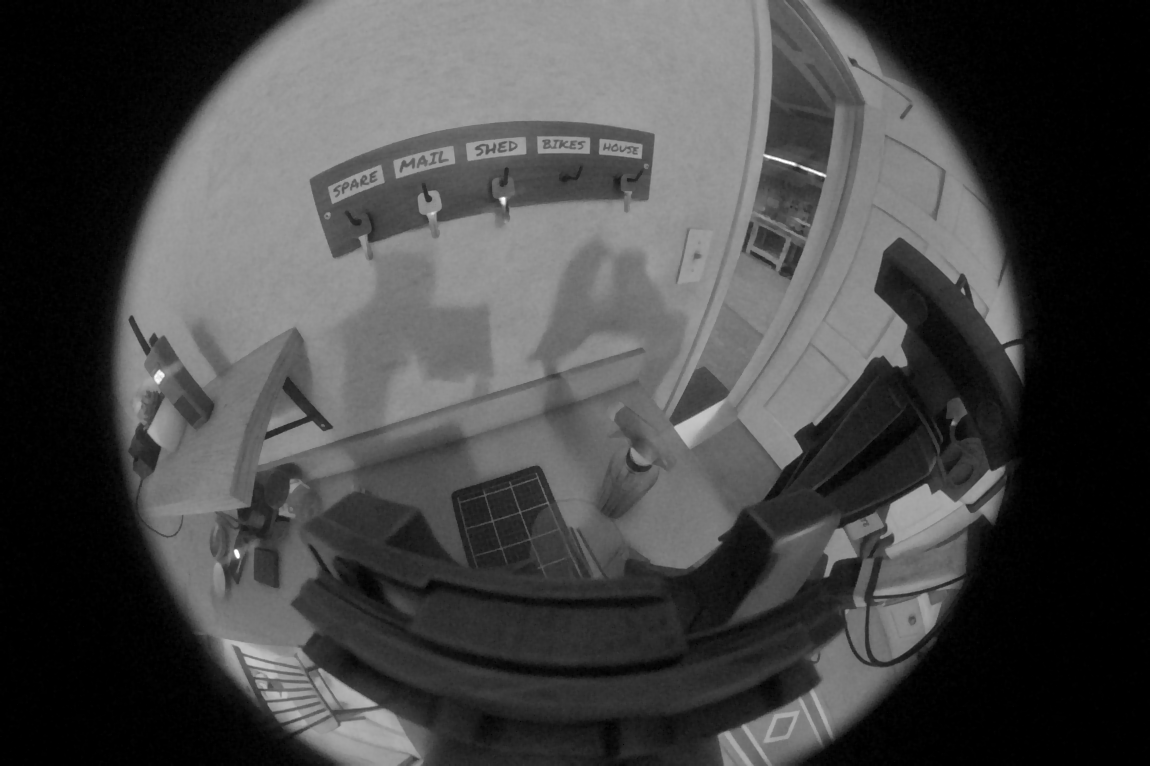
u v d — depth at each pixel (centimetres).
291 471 32.7
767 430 131.4
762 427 134.9
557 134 20.1
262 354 17.6
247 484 8.8
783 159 254.1
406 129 14.7
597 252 34.9
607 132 21.3
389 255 23.4
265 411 13.9
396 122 13.6
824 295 77.5
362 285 23.9
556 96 17.5
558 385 49.1
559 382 48.6
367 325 27.5
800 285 91.3
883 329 52.5
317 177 12.2
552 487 42.6
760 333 225.7
